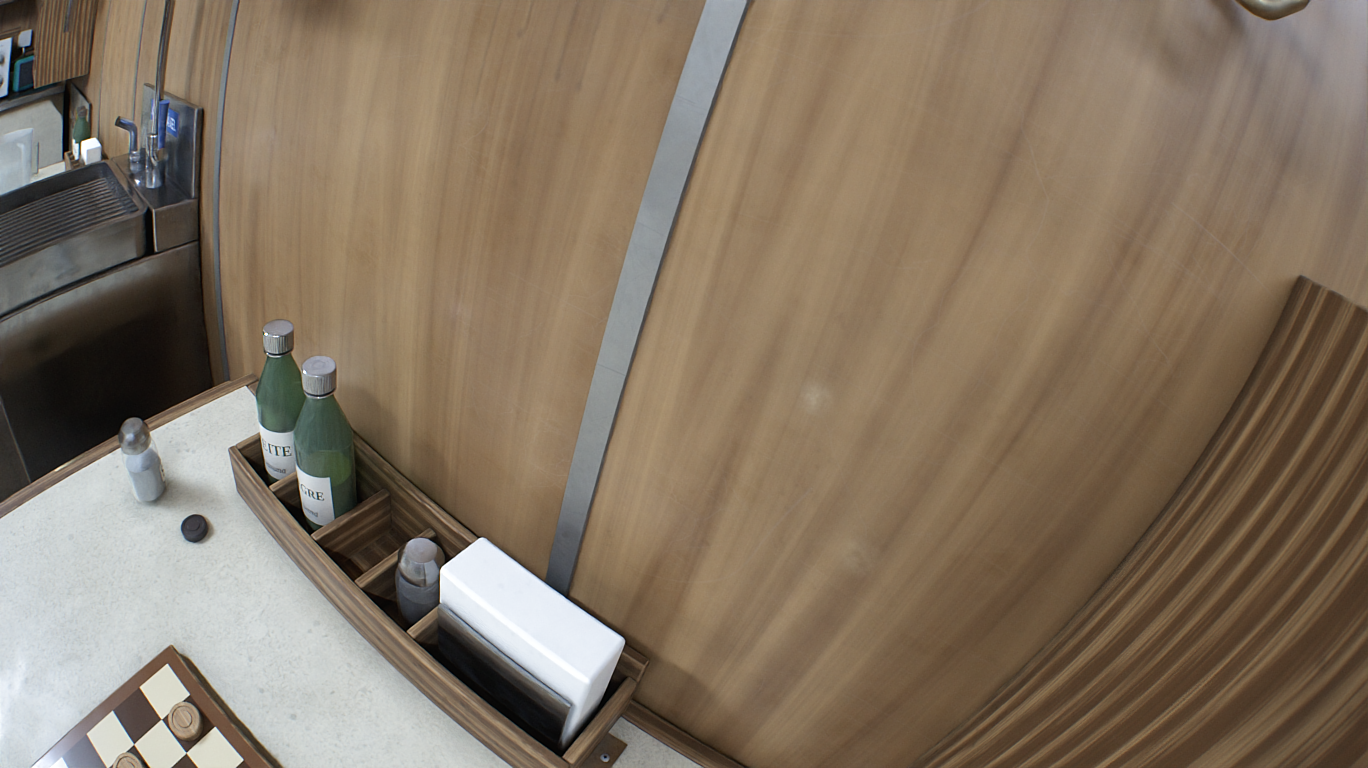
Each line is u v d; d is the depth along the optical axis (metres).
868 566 0.312
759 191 0.266
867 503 0.299
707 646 0.393
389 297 0.415
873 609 0.321
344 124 0.377
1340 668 0.071
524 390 0.380
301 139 0.409
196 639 0.329
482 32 0.296
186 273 0.583
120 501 0.376
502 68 0.299
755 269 0.281
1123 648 0.196
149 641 0.302
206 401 0.524
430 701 0.385
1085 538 0.249
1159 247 0.190
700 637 0.392
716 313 0.299
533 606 0.352
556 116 0.297
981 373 0.249
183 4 0.467
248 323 0.567
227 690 0.313
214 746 0.264
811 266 0.268
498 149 0.321
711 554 0.359
